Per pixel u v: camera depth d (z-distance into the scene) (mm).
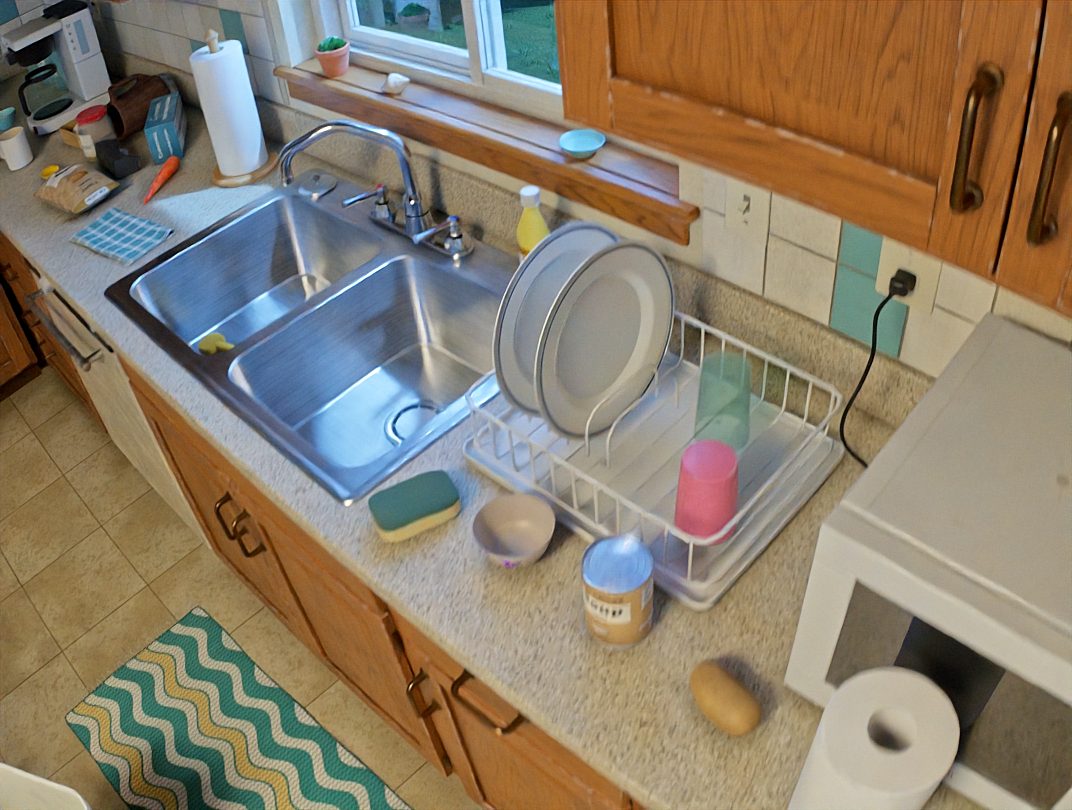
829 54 634
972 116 538
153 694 1993
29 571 2292
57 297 1913
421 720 1532
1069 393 830
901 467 782
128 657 2077
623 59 788
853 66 625
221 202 1820
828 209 743
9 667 2053
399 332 1673
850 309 1169
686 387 1292
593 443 1227
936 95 595
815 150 694
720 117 742
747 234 1217
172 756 1869
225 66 1699
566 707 950
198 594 2216
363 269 1574
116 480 2536
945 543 716
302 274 1914
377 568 1105
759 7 651
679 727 921
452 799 1787
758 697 937
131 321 1534
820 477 1150
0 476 2583
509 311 1088
